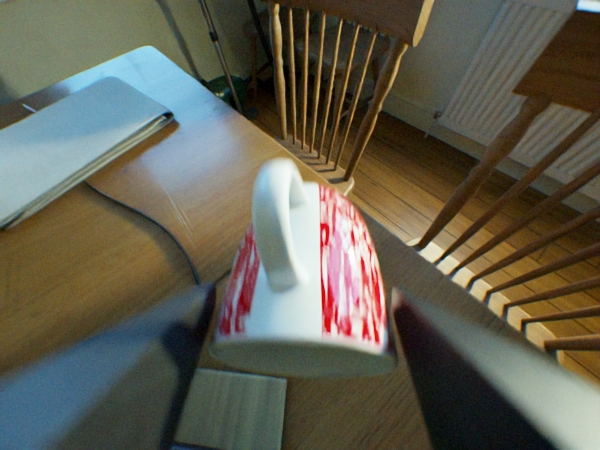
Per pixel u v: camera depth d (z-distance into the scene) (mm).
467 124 1127
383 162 1310
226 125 404
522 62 843
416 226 1089
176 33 1307
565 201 1069
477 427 51
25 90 1069
